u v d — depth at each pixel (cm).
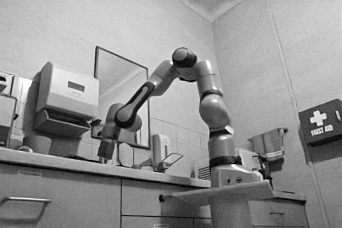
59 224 96.4
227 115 128.2
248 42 303.9
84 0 221.5
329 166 218.3
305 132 224.9
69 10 208.0
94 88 175.6
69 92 162.8
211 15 350.5
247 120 280.4
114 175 115.5
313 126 221.7
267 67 279.5
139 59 240.8
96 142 184.0
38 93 166.4
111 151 147.8
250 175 113.0
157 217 124.7
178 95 259.6
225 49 324.8
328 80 234.9
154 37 265.3
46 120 150.7
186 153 238.4
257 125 271.2
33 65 174.1
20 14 180.1
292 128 246.3
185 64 139.7
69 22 204.2
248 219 109.3
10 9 176.6
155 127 224.5
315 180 221.3
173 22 295.9
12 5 178.5
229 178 114.1
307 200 223.3
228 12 336.3
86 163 108.4
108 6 237.6
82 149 175.7
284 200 204.6
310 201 221.5
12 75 162.2
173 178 136.0
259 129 268.6
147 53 250.6
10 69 163.6
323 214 211.5
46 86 159.5
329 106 217.0
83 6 218.6
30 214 91.6
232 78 307.0
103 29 224.5
